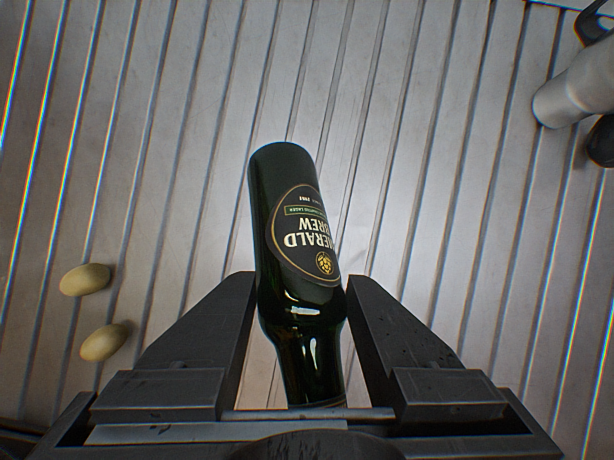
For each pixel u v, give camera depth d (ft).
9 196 1.158
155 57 1.156
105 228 1.157
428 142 1.194
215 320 0.360
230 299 0.405
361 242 1.156
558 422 1.155
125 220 1.157
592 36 0.911
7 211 1.158
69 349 1.179
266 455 0.182
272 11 1.155
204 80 1.156
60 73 1.157
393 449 0.205
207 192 1.196
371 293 0.450
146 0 1.156
